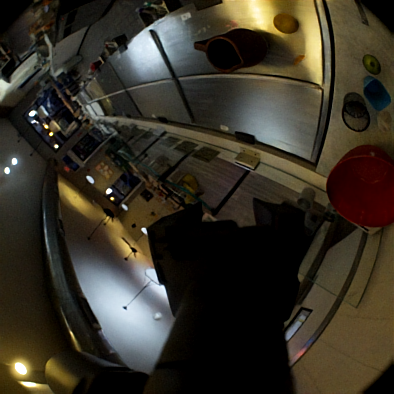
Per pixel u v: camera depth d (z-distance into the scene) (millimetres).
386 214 245
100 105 1755
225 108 645
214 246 86
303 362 296
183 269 86
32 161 3512
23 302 742
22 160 2812
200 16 290
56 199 2739
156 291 4447
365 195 348
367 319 177
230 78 489
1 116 1918
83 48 2051
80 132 5648
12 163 2053
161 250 93
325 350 253
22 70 1242
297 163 592
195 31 362
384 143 211
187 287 88
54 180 3332
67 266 1569
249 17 226
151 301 3600
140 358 1447
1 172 1569
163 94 837
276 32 230
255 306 53
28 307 762
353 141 312
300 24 161
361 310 241
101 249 4033
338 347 204
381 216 266
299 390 146
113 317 1994
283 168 671
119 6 792
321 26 131
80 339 821
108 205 8518
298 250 94
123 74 872
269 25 220
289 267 74
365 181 347
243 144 748
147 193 9522
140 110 1218
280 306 79
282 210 102
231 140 790
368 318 176
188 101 763
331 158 429
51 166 3947
